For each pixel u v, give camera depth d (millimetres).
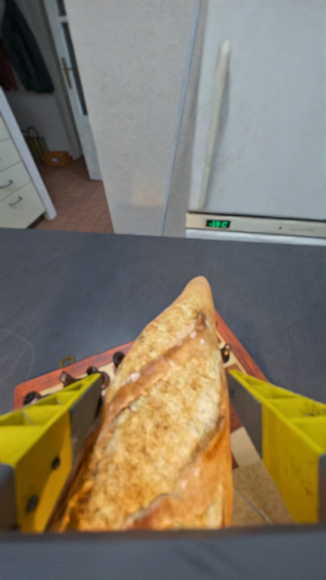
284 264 429
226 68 333
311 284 389
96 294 370
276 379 269
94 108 943
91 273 408
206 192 496
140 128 981
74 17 741
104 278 398
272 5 305
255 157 462
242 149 454
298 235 607
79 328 321
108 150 1073
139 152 1062
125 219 1389
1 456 58
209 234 639
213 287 383
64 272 410
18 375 271
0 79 2631
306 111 392
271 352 295
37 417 71
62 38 1804
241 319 334
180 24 724
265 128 420
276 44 334
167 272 411
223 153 465
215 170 494
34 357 288
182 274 407
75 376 243
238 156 465
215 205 562
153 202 1268
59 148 3279
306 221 577
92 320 331
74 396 80
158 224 1386
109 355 261
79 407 78
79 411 78
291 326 325
